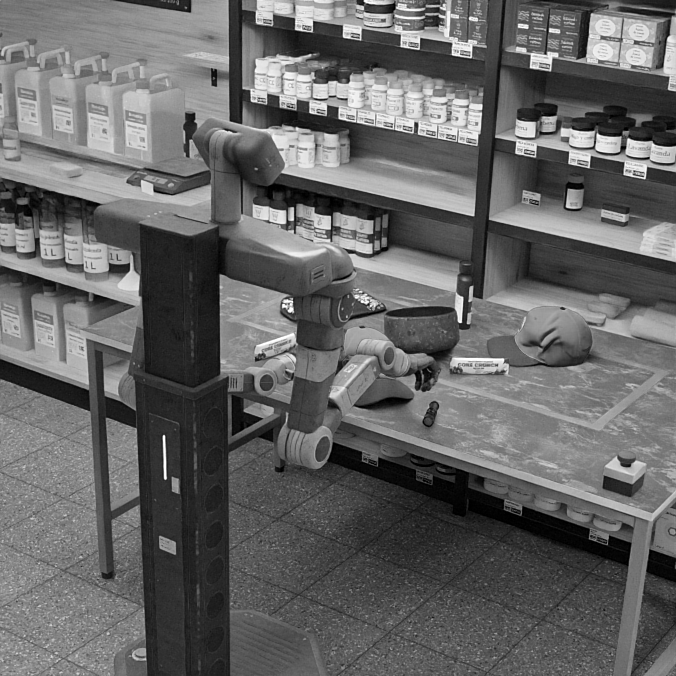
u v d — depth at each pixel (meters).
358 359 2.989
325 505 4.468
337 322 2.756
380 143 4.503
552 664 3.724
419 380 3.236
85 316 4.953
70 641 3.742
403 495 4.547
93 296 5.023
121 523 4.319
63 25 5.107
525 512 4.303
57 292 5.141
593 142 3.808
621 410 3.349
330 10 4.118
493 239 4.094
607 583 4.102
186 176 4.558
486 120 3.879
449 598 3.999
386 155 4.506
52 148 5.015
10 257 5.010
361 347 3.026
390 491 4.568
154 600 3.018
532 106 4.067
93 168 4.830
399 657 3.729
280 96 4.273
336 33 4.079
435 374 3.196
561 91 4.079
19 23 5.231
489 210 3.997
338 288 2.713
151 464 2.863
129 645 3.311
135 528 4.294
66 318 5.020
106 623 3.825
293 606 3.933
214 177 2.728
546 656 3.757
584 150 3.805
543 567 4.171
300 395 2.816
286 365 3.245
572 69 3.698
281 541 4.255
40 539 4.215
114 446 4.792
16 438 4.821
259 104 4.462
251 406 4.887
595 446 3.169
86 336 3.687
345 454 4.644
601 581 4.111
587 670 3.705
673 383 3.508
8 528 4.268
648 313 3.962
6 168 4.758
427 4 4.013
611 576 4.138
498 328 3.805
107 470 3.886
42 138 5.054
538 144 3.847
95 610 3.880
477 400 3.373
